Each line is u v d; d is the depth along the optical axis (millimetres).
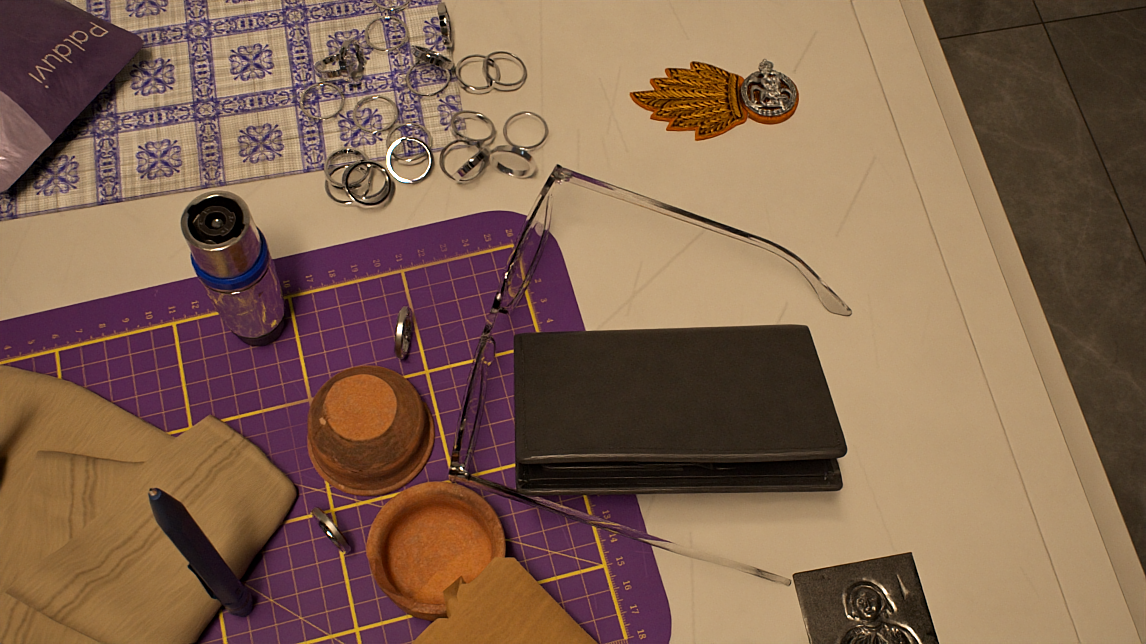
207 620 532
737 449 525
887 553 561
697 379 561
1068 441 603
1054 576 557
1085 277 1636
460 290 609
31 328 600
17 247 621
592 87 661
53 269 616
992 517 568
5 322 601
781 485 527
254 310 559
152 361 593
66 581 519
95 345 596
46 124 626
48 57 633
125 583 525
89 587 520
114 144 642
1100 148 1716
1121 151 1714
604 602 549
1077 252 1651
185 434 566
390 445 548
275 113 650
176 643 520
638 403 548
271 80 658
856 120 653
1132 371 1583
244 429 580
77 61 637
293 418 582
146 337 598
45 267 616
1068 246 1655
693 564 558
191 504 545
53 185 632
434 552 552
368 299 607
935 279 616
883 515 568
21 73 628
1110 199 1684
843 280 616
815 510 569
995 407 590
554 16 679
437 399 586
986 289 615
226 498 547
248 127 647
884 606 549
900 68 667
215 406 584
